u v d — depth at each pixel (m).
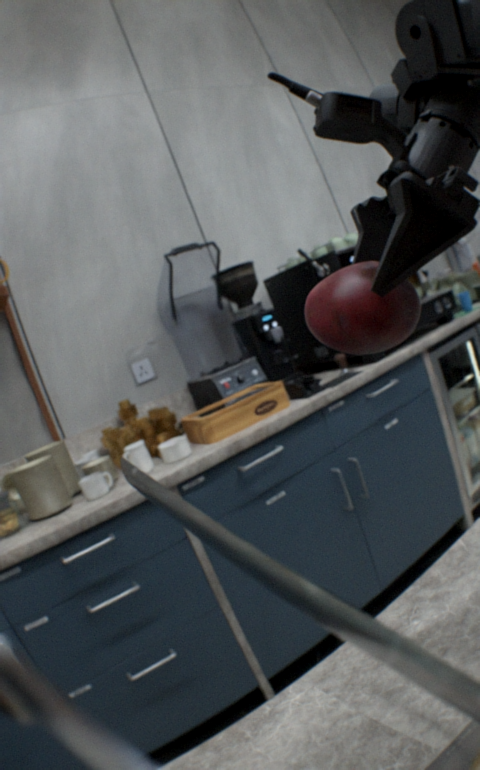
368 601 1.832
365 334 0.348
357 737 0.319
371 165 3.004
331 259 1.976
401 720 0.319
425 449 2.063
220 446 1.589
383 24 3.410
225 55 2.526
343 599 1.770
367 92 3.112
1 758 1.080
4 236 1.870
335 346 0.369
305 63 2.841
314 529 1.731
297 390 1.865
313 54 2.895
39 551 1.254
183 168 2.317
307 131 2.758
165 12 2.355
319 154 2.780
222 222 2.395
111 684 1.307
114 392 2.053
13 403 1.840
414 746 0.285
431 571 0.518
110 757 0.050
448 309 2.260
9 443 1.815
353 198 2.874
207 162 2.388
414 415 2.045
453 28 0.281
